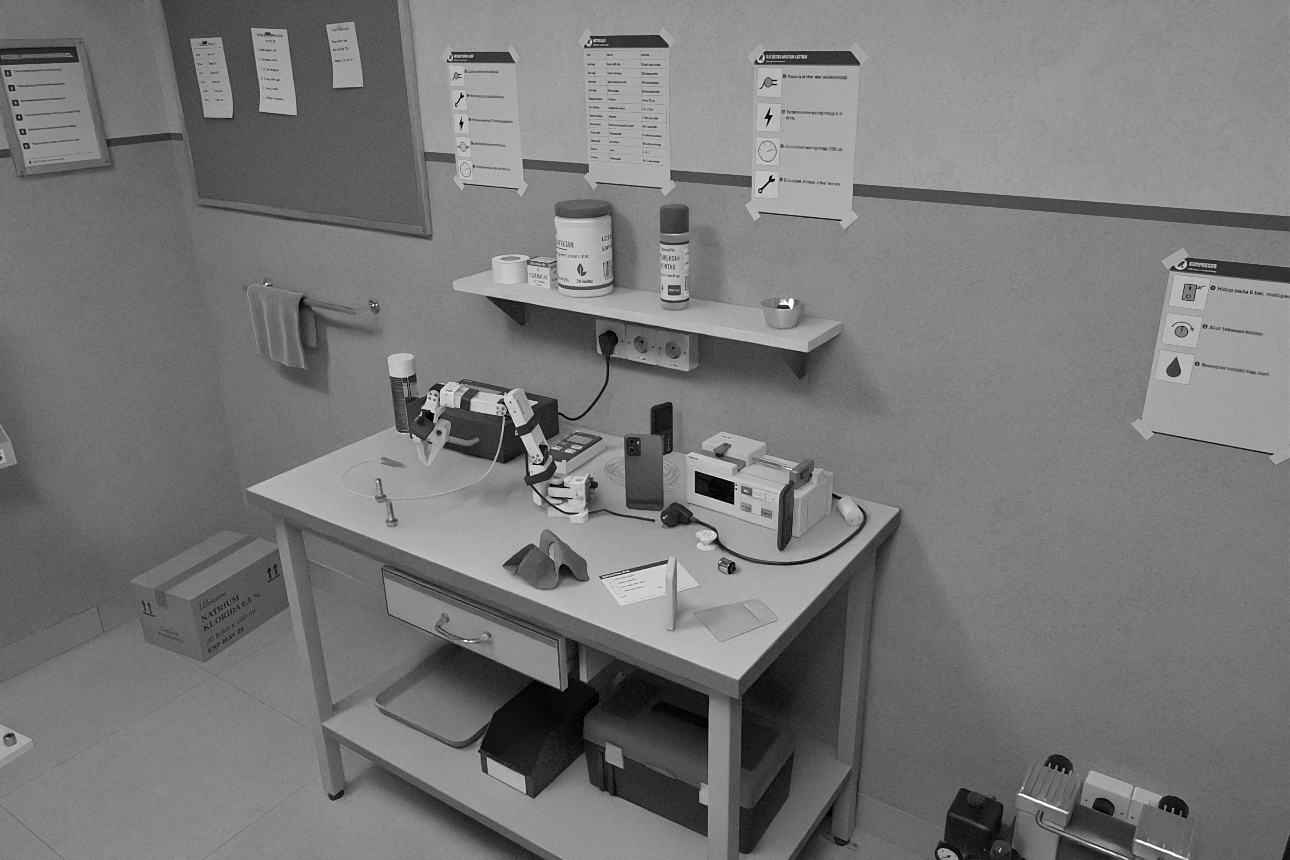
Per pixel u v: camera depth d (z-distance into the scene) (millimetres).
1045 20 1517
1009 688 1937
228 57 2648
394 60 2306
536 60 2088
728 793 1576
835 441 1978
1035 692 1907
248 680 2837
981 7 1562
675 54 1897
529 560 1668
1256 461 1552
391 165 2427
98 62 2730
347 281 2692
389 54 2308
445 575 1762
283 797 2401
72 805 2388
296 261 2793
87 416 2903
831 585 1685
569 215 2010
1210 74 1419
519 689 2391
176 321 3074
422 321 2570
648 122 1980
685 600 1637
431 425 1850
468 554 1793
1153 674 1761
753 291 1972
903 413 1872
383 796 2398
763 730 1971
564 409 2381
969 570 1902
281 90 2569
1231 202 1456
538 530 1874
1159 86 1460
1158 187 1504
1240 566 1617
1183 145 1467
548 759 2069
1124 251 1560
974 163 1647
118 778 2472
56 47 2629
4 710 2730
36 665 2920
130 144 2847
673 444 2222
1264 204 1434
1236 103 1413
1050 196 1596
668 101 1938
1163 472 1637
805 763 2139
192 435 3199
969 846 1807
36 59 2595
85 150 2743
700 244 2006
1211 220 1478
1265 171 1420
